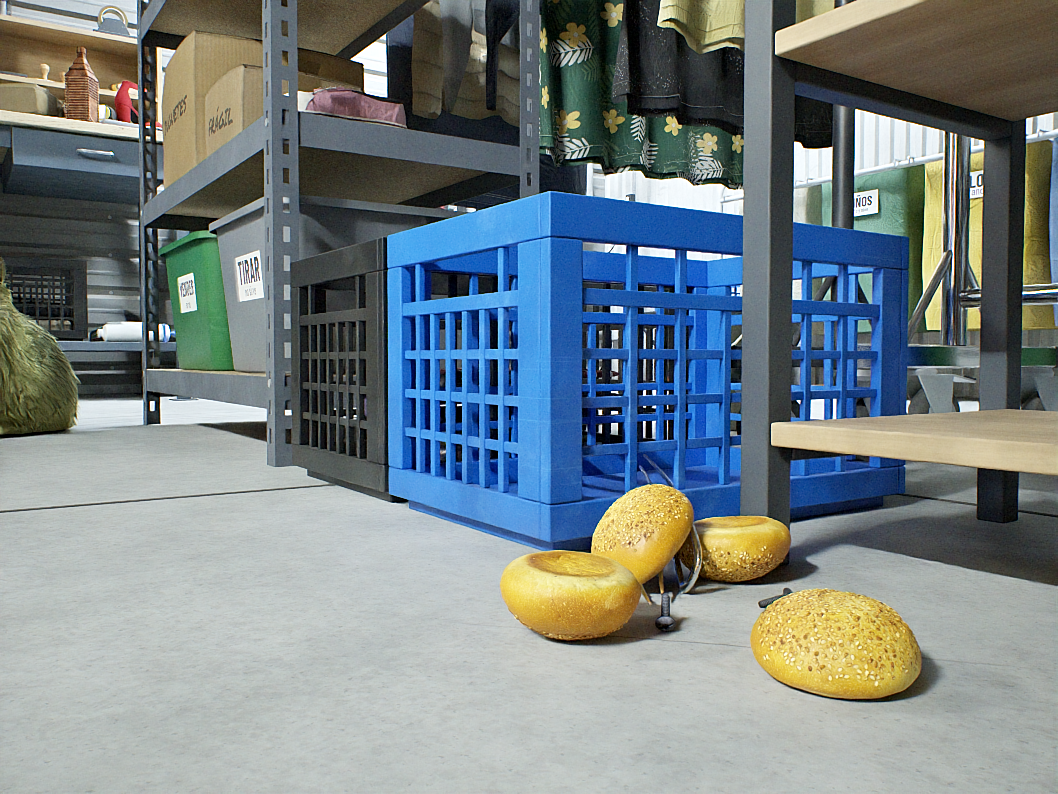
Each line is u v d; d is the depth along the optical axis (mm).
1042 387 1257
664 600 474
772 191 595
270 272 1168
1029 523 772
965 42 564
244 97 1418
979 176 2760
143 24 1847
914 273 3024
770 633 389
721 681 393
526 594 431
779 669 379
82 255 3544
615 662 418
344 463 940
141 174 1887
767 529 554
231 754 320
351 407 938
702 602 521
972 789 295
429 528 748
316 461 1010
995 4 504
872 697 366
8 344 1583
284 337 1170
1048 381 1261
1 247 3390
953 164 1145
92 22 3537
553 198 618
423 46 1854
